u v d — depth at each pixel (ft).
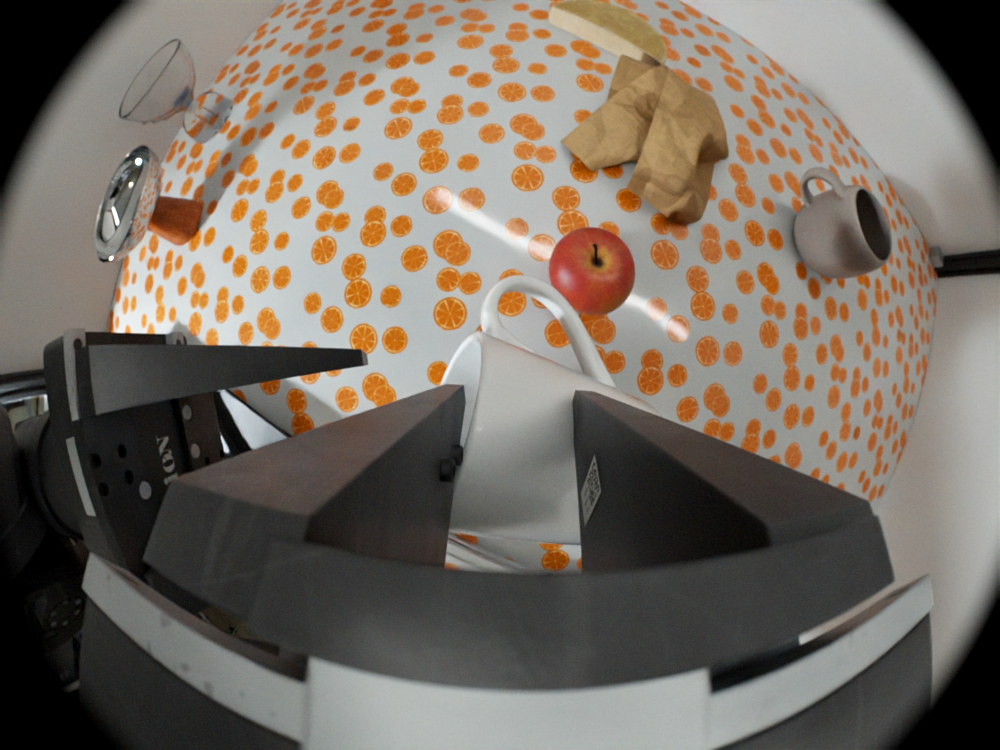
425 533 0.209
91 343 0.175
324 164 0.896
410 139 0.885
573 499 0.378
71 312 0.697
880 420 0.946
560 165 0.889
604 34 0.748
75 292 0.689
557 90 0.855
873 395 0.935
